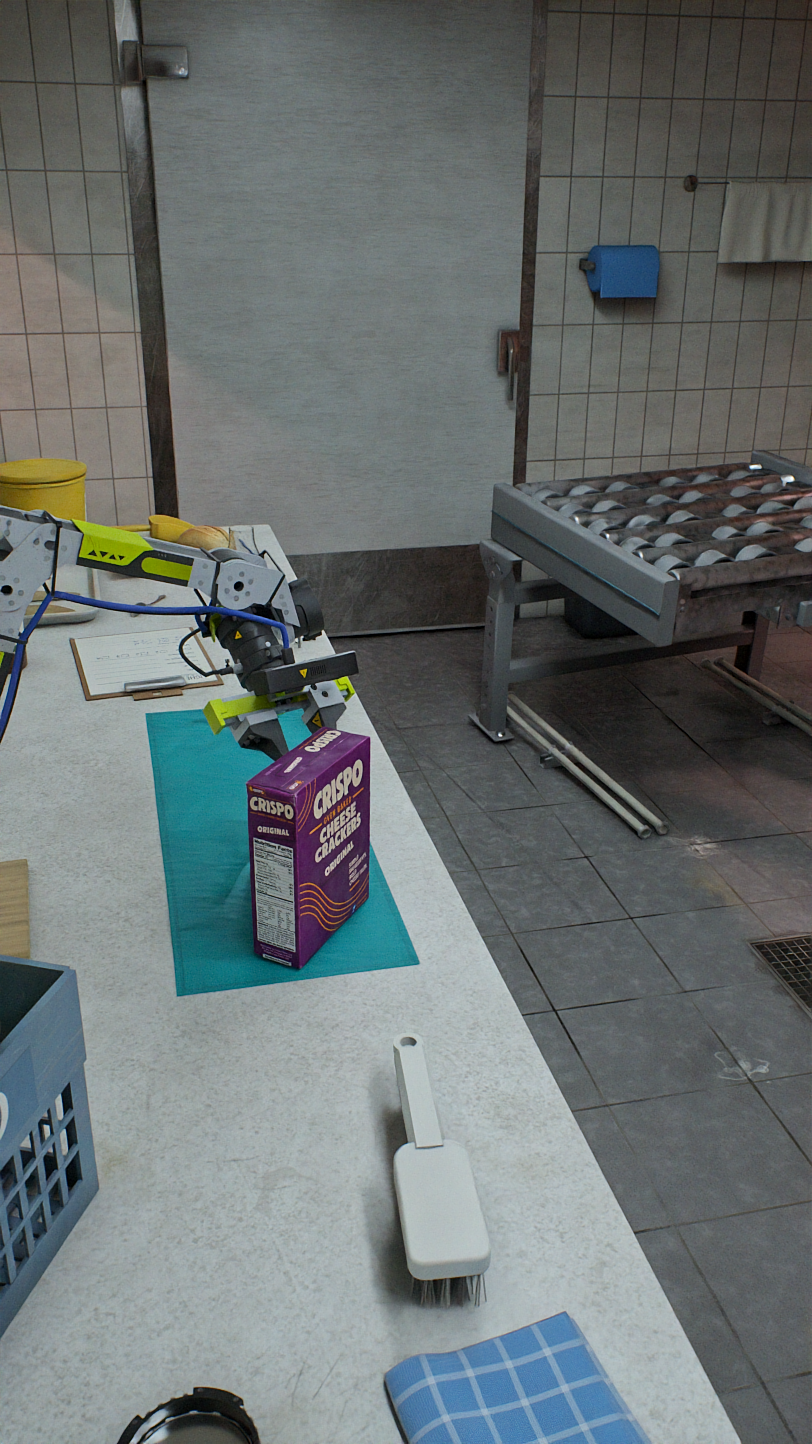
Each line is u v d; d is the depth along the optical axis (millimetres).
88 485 4365
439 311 4309
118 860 1514
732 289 4625
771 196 4372
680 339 4656
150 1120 1093
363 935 1363
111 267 4101
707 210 4486
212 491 4378
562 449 4721
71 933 1365
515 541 3577
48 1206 936
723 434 4852
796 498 3628
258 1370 863
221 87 3881
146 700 1988
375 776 1736
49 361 4172
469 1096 1123
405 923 1388
